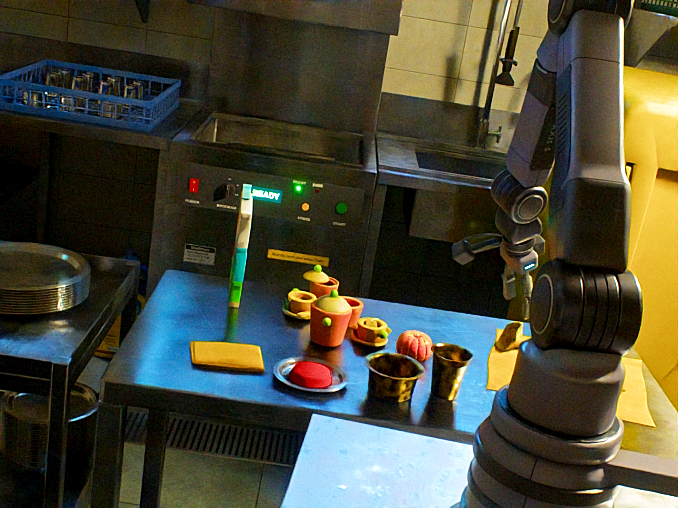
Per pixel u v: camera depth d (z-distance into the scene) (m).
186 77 3.563
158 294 1.736
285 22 3.456
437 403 1.489
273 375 1.494
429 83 3.581
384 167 2.993
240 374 1.479
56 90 2.949
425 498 1.224
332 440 1.329
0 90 2.953
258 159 2.936
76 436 1.753
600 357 0.966
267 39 3.476
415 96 3.597
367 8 2.793
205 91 3.578
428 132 3.614
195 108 3.474
